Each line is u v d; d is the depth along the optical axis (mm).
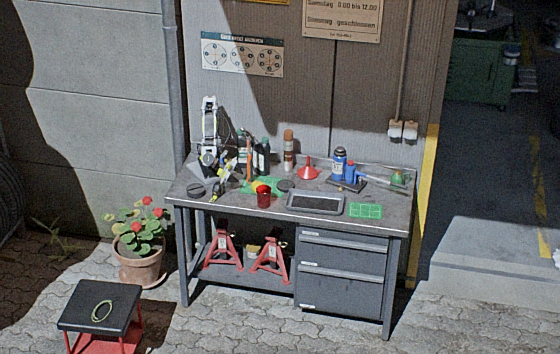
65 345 4419
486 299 4750
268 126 4359
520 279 4900
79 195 5009
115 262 4998
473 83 6582
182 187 4216
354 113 4193
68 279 4865
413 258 4653
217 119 4126
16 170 4741
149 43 4253
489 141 6227
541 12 8331
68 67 4459
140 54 4305
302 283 4340
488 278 4904
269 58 4107
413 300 4734
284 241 4820
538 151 6110
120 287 4224
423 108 4084
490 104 6716
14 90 4637
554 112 6264
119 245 4755
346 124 4241
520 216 5428
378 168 4311
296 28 3981
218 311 4642
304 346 4421
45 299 4719
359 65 4023
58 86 4551
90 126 4669
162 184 4806
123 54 4329
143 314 4619
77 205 5063
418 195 4386
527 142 6218
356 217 4007
